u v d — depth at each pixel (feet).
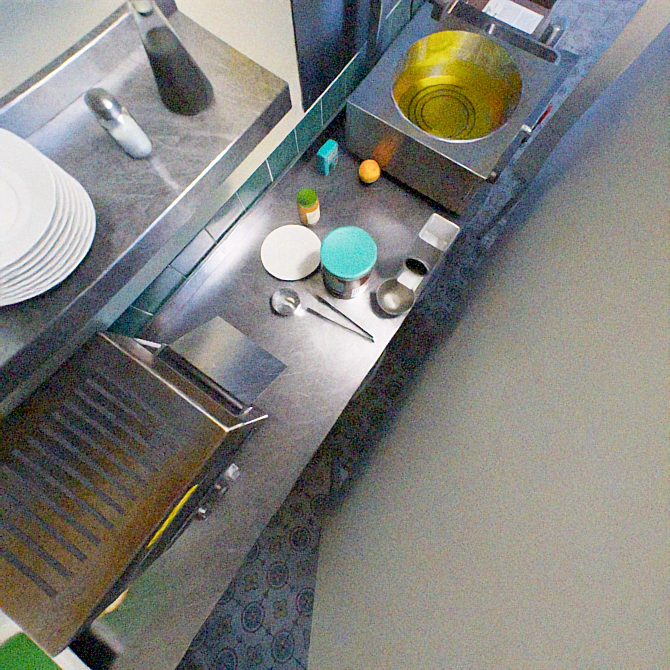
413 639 0.923
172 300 2.774
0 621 2.187
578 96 5.372
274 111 1.511
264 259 3.036
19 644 2.153
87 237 1.192
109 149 1.370
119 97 1.439
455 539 0.997
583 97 5.336
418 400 2.430
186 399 1.690
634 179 1.493
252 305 2.977
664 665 0.482
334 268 2.423
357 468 2.882
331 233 2.496
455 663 0.763
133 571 1.681
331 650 1.322
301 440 2.672
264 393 2.768
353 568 1.580
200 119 1.424
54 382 1.701
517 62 2.934
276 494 2.560
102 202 1.304
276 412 2.728
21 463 1.601
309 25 2.378
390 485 1.817
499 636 0.701
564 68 3.787
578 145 3.005
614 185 1.643
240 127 1.419
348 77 3.240
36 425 1.645
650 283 0.945
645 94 2.237
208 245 2.844
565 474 0.777
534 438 0.950
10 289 1.056
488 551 0.849
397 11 3.383
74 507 1.553
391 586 1.173
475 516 0.975
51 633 1.440
